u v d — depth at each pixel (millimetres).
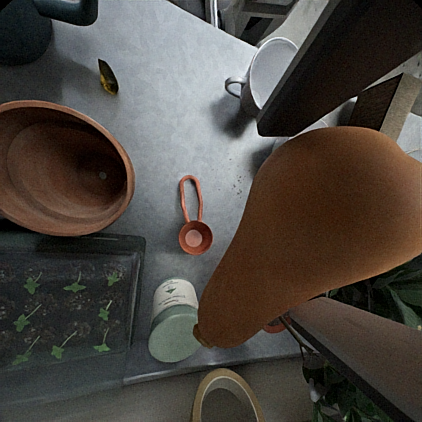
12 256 229
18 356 233
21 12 184
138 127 273
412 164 50
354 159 51
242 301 69
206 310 79
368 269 56
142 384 327
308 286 62
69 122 183
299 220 56
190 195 323
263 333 447
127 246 260
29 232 251
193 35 264
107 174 274
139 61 254
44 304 252
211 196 335
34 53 219
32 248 239
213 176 326
